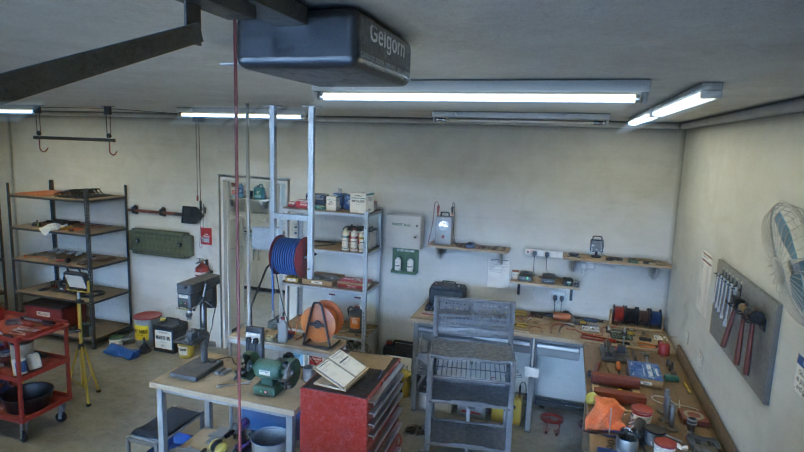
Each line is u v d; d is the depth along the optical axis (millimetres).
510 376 4041
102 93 3322
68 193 6188
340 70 962
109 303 6812
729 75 1657
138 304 6671
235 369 3927
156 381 3697
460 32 1140
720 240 3331
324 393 3226
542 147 4967
